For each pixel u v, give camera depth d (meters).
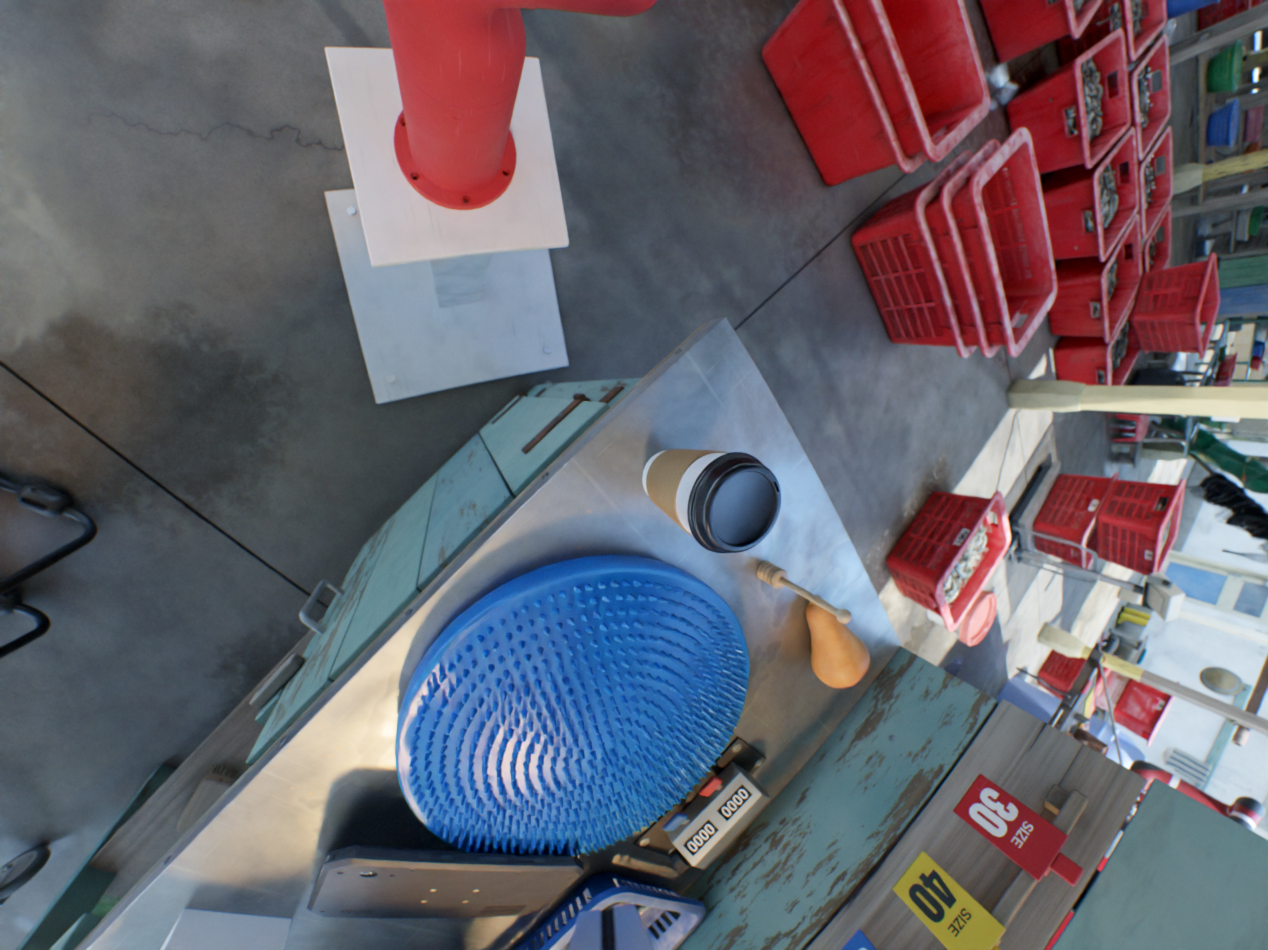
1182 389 1.499
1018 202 1.144
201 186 0.680
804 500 0.422
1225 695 4.155
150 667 0.808
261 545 0.872
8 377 0.608
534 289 1.003
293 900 0.286
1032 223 1.157
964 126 0.994
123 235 0.643
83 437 0.681
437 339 0.937
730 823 0.433
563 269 1.032
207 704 0.877
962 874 0.367
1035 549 2.553
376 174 0.360
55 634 0.714
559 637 0.293
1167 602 1.738
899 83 0.884
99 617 0.747
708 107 1.080
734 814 0.436
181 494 0.780
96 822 0.804
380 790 0.300
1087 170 1.694
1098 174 1.582
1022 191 1.115
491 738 0.278
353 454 0.923
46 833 0.758
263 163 0.715
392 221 0.377
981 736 0.444
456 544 0.377
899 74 0.869
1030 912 0.317
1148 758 4.281
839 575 0.477
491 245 0.422
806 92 1.089
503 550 0.304
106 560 0.737
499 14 0.211
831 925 0.400
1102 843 0.318
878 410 1.655
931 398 1.809
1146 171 2.036
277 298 0.786
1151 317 2.006
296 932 0.293
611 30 0.924
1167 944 0.254
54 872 0.777
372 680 0.281
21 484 0.647
